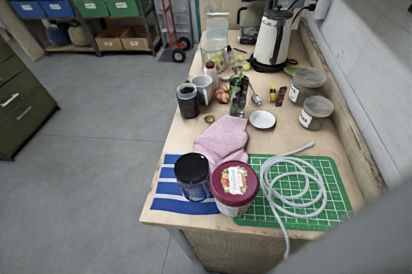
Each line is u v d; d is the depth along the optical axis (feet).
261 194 1.769
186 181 1.437
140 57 9.690
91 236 4.417
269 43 2.774
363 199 1.702
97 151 5.992
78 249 4.259
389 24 1.606
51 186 5.295
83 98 7.767
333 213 1.630
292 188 1.790
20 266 4.108
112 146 6.088
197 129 2.340
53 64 9.704
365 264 0.312
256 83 2.868
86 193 5.106
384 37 1.653
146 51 10.068
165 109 7.078
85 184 5.279
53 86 8.435
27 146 6.278
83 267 4.036
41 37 10.158
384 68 1.634
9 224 4.691
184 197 1.797
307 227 1.572
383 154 1.594
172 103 7.275
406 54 1.428
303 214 1.638
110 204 4.878
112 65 9.328
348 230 0.361
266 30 2.704
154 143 6.076
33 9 8.492
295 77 2.306
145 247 4.214
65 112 7.269
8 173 5.643
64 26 9.827
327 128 2.242
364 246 0.317
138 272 3.929
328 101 2.112
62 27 9.764
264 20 2.682
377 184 1.552
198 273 3.865
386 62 1.616
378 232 0.289
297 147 2.094
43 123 6.892
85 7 8.188
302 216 1.604
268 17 2.605
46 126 6.834
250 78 2.958
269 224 1.602
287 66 3.115
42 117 6.640
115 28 10.220
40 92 6.526
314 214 1.609
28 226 4.636
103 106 7.377
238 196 1.390
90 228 4.530
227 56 2.836
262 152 2.076
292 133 2.222
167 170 1.990
